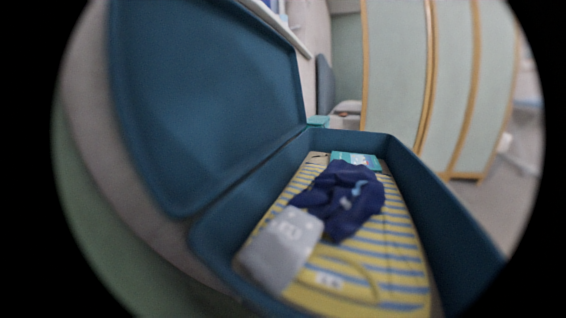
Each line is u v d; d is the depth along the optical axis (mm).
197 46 139
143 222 95
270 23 322
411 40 484
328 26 1581
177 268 114
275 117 350
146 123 90
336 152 468
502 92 319
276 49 363
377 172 334
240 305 180
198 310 55
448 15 343
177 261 123
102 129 62
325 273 112
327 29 1488
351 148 467
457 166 606
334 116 1044
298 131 423
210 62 164
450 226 89
